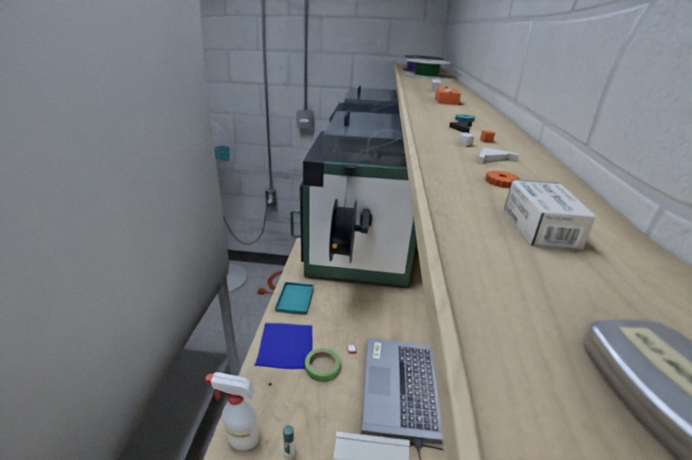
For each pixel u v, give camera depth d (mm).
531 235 385
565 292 318
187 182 1211
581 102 595
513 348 260
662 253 382
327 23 2150
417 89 1313
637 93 462
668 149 407
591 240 401
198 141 1259
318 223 1291
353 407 950
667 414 195
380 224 1261
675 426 192
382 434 875
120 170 873
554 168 613
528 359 252
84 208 764
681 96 406
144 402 1063
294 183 2686
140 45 882
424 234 377
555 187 427
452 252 370
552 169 608
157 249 1072
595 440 199
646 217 426
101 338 850
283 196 2750
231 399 759
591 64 569
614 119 502
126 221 917
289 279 1411
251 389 763
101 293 842
